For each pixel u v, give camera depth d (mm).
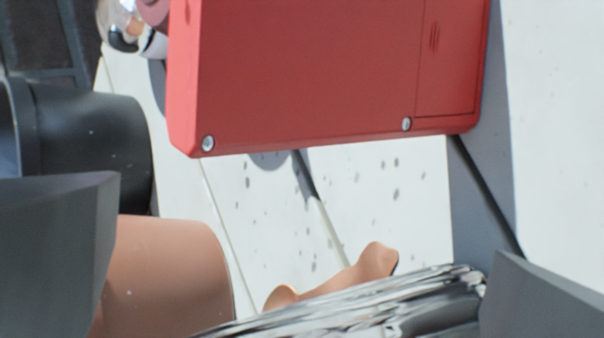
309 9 241
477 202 298
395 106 269
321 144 260
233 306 476
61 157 523
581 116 253
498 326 112
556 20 258
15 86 524
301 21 241
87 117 546
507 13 277
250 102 237
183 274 457
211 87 229
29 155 505
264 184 435
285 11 237
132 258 441
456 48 279
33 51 781
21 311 81
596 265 251
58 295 92
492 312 116
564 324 92
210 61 227
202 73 226
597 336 84
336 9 247
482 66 288
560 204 263
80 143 535
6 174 600
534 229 274
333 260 383
